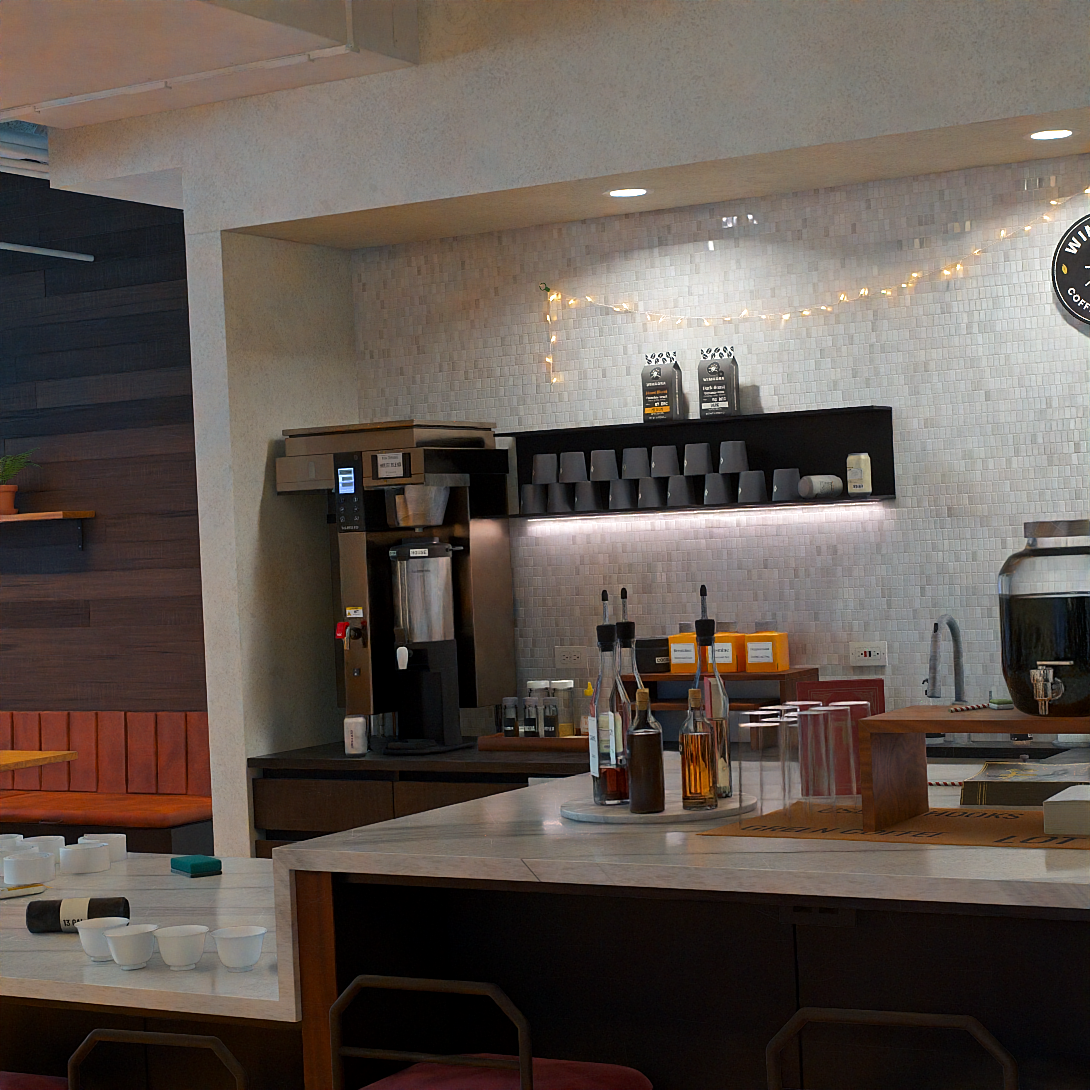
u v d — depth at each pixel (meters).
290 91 6.446
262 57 6.020
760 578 6.454
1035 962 2.857
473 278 6.936
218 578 6.638
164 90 6.251
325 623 6.981
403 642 6.485
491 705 6.737
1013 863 2.680
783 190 6.328
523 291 6.843
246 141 6.535
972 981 2.901
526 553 6.865
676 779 3.739
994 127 5.460
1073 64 5.250
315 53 5.959
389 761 6.340
